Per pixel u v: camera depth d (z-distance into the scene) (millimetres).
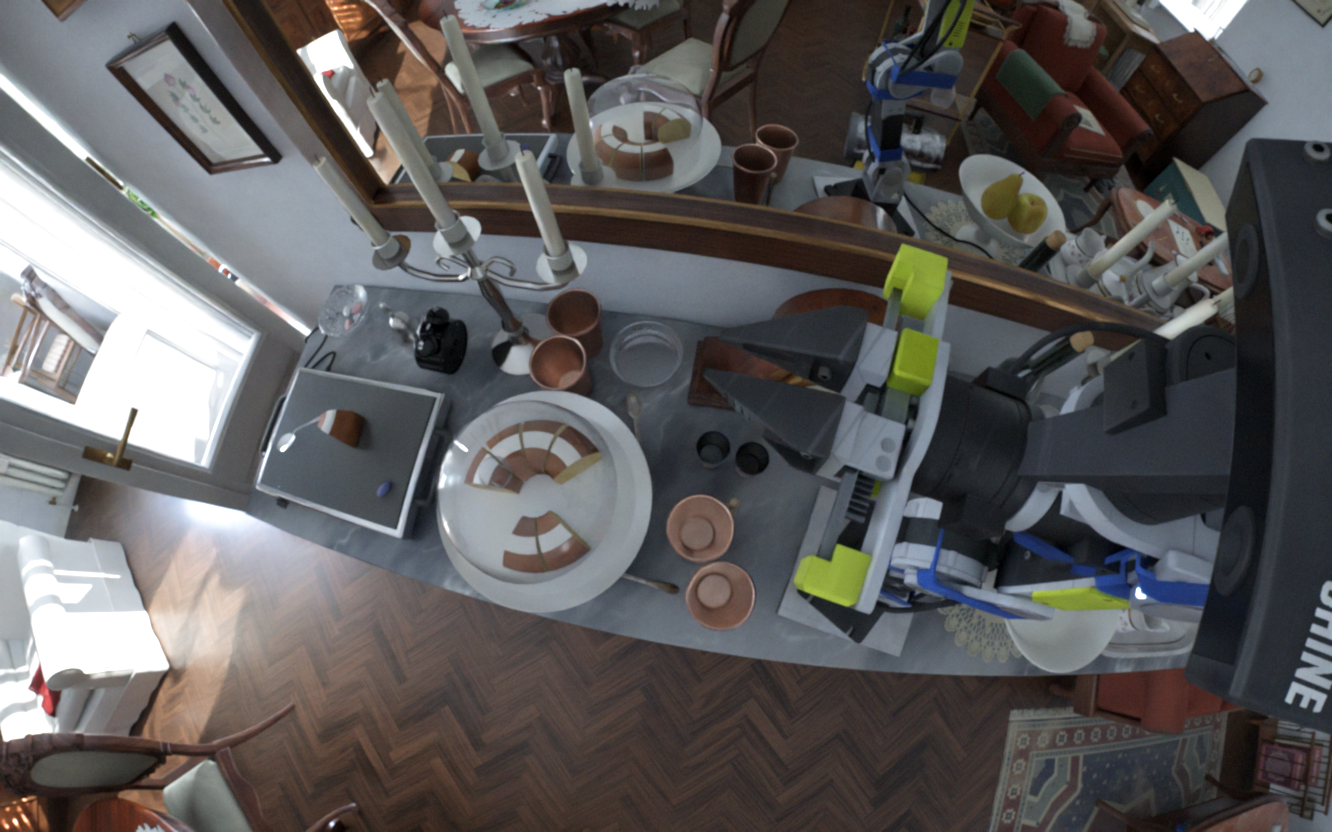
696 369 718
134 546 1522
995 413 152
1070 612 503
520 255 672
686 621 619
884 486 183
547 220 437
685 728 1338
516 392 738
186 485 788
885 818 1193
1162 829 782
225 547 1535
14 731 683
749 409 178
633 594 633
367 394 694
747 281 641
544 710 1362
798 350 180
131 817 534
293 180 529
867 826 1188
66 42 220
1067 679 1300
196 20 260
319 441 669
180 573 1488
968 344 654
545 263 521
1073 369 629
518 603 531
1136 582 148
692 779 1278
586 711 1361
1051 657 458
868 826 1187
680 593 632
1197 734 1118
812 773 1269
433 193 416
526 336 729
